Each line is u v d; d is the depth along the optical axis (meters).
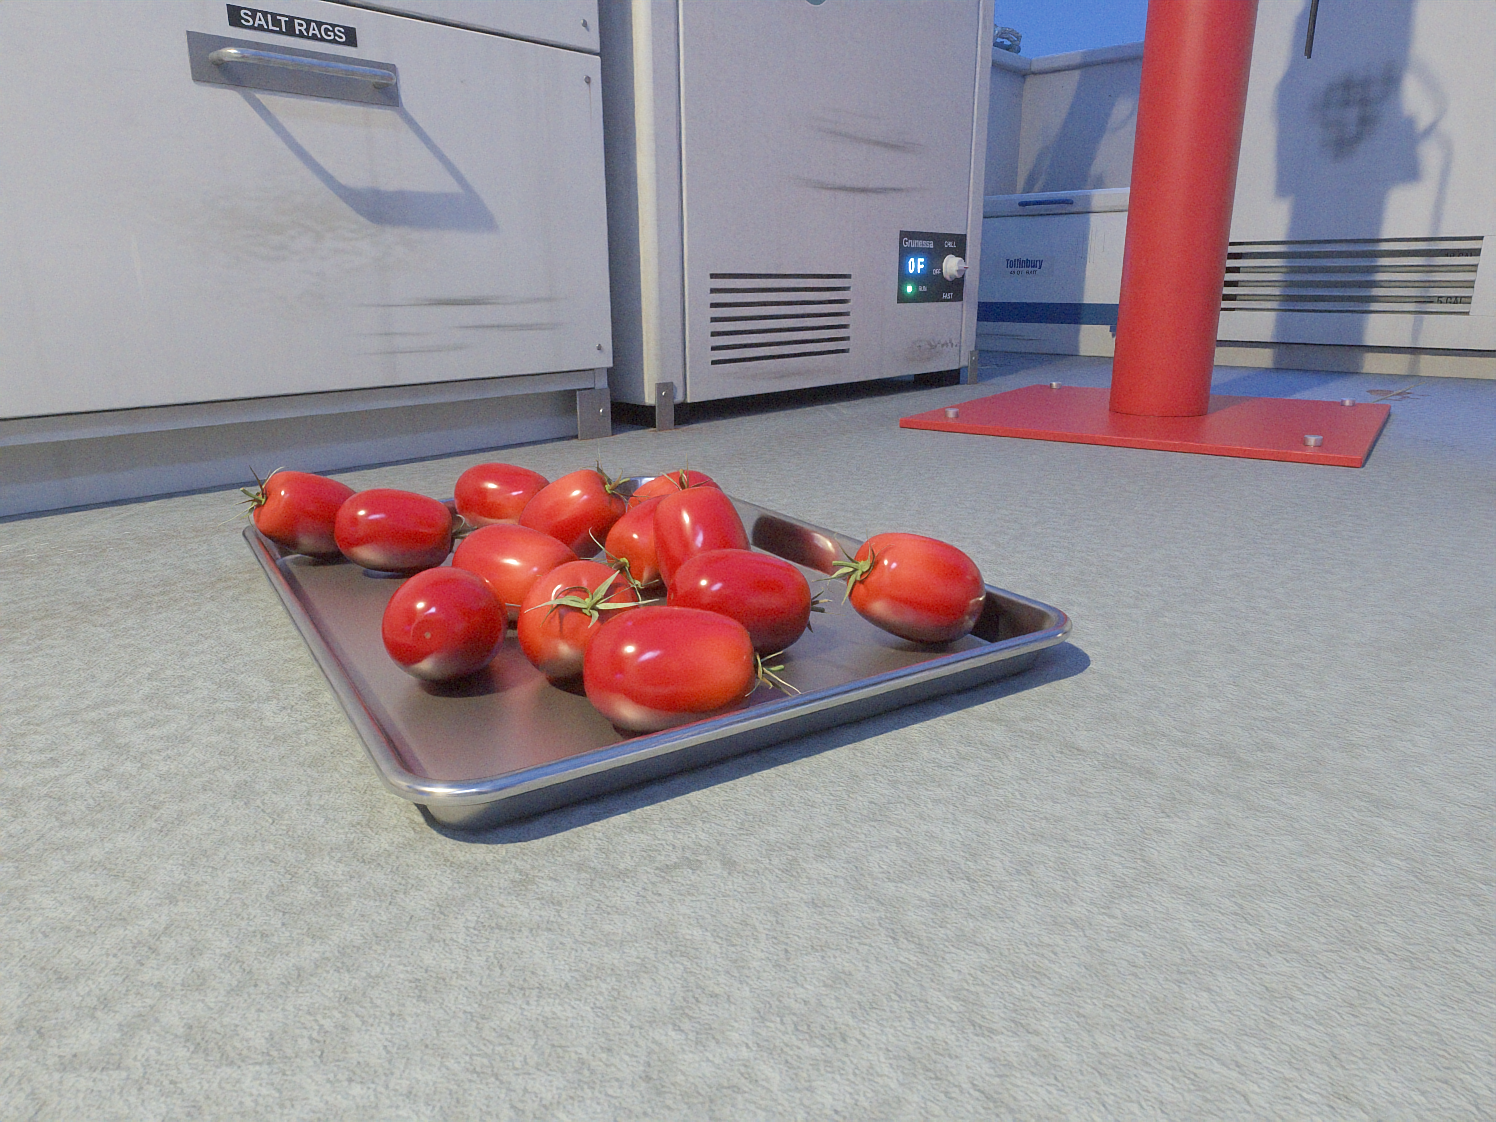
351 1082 0.237
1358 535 0.738
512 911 0.301
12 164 0.727
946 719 0.432
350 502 0.616
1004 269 2.508
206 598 0.597
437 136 0.963
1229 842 0.337
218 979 0.272
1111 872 0.320
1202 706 0.444
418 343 0.988
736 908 0.302
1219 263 1.232
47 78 0.733
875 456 1.068
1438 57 1.789
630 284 1.220
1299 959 0.279
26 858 0.329
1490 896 0.308
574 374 1.155
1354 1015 0.258
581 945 0.286
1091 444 1.140
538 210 1.061
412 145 0.946
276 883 0.315
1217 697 0.454
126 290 0.795
